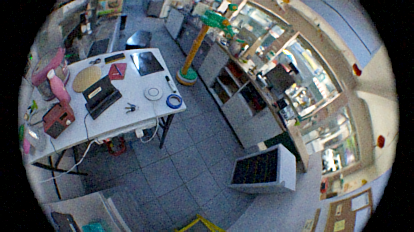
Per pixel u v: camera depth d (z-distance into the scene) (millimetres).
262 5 2417
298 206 676
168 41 2515
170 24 2522
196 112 1804
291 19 1980
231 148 1786
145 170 1048
